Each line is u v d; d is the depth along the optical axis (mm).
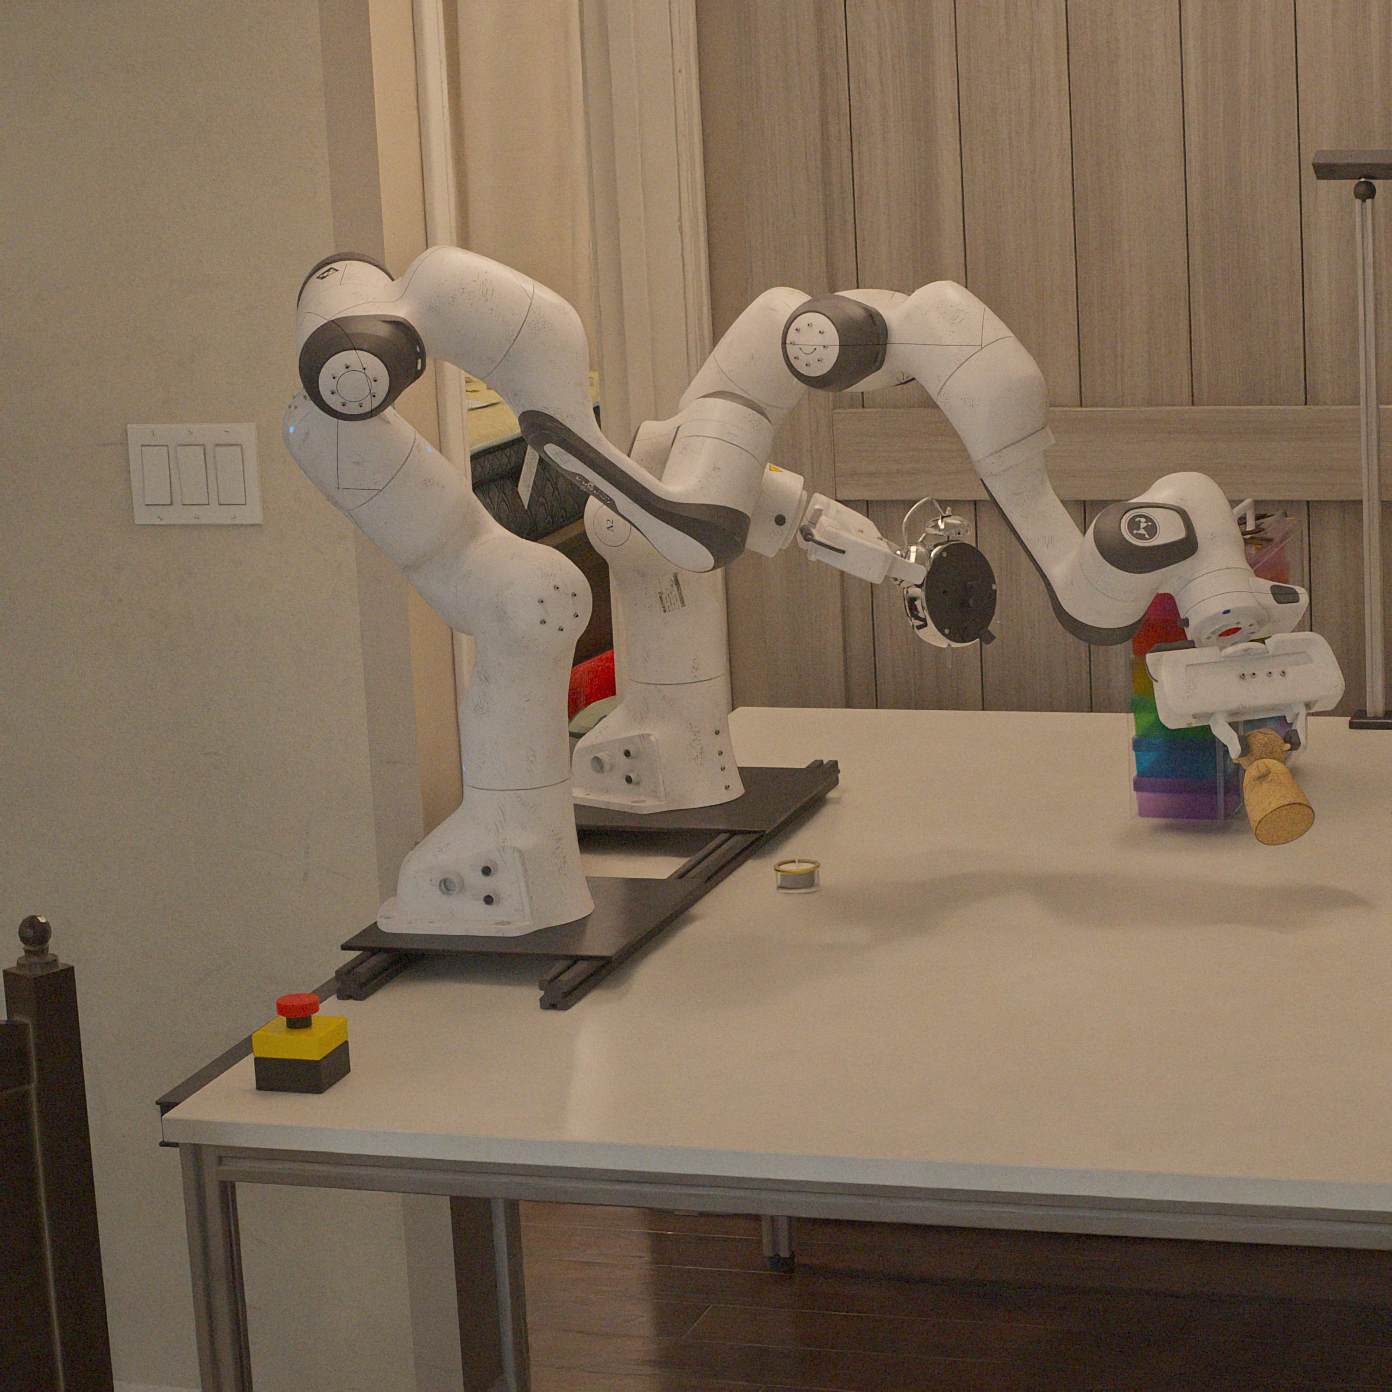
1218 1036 3604
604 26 5170
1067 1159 3288
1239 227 4987
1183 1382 4777
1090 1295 5088
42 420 4433
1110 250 5047
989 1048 3609
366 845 4412
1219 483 5048
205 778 4460
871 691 5278
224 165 4295
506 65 8924
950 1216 3323
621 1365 4938
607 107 5192
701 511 3826
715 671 4449
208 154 4298
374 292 3770
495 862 3961
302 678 4394
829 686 5278
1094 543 4072
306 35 4232
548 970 3950
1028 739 4860
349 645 4367
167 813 4486
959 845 4357
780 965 3921
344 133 4241
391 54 4263
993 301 5111
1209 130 4973
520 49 8941
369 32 4208
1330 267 4960
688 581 4396
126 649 4459
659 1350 4982
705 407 3882
